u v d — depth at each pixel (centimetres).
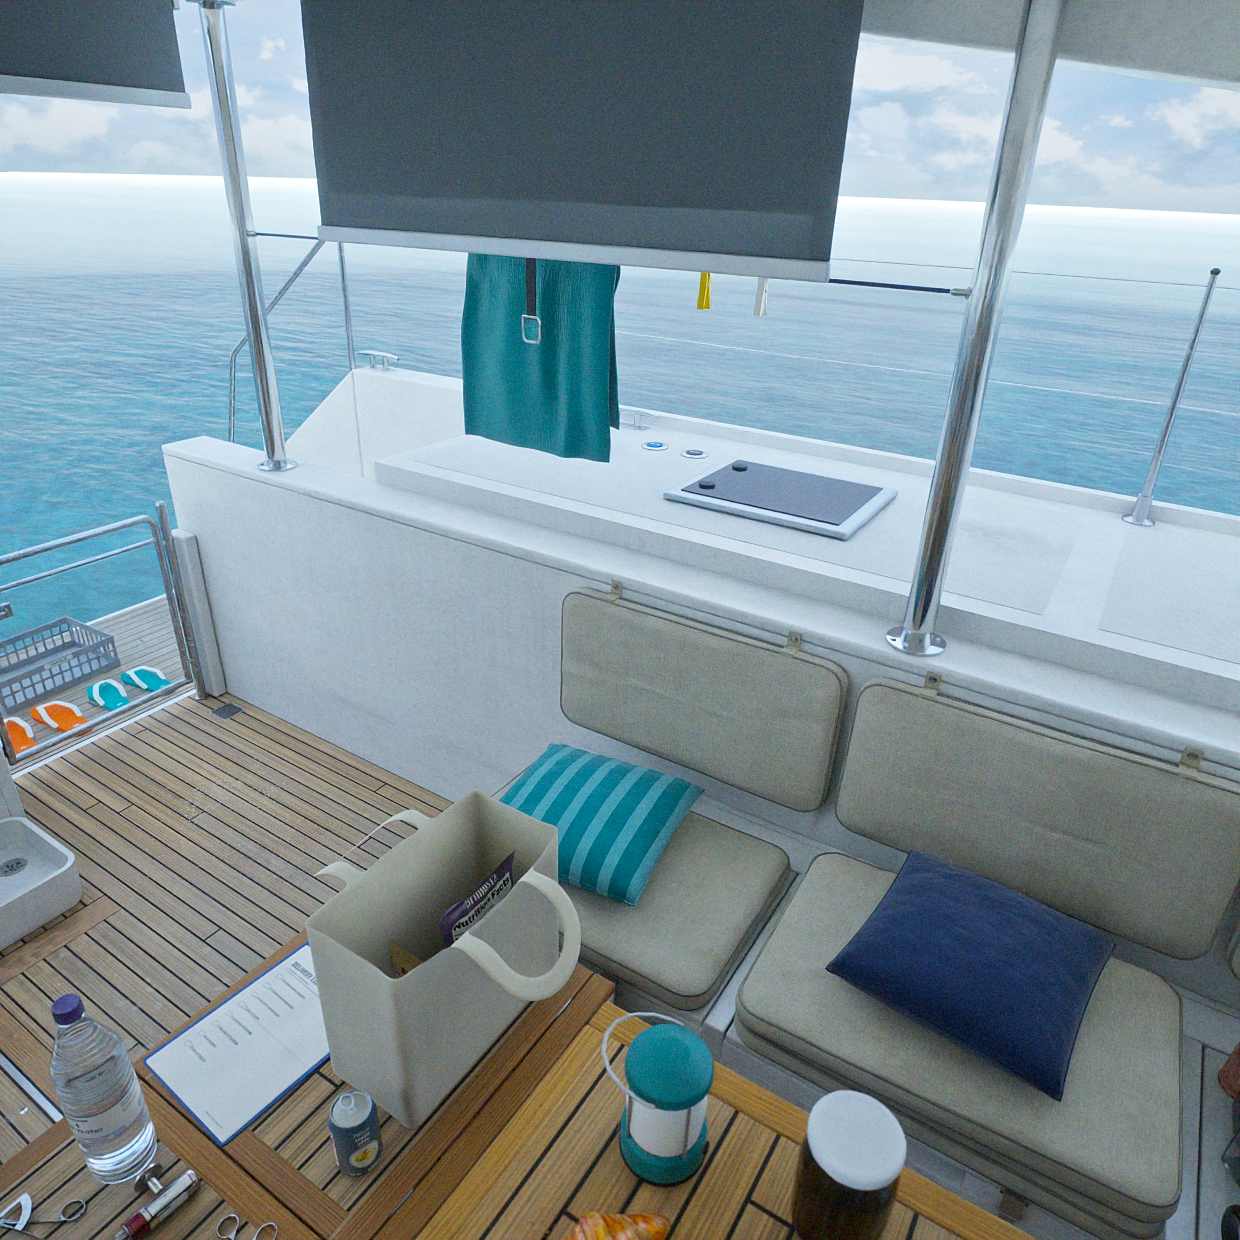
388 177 186.2
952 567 189.0
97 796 257.7
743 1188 91.0
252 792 262.0
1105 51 127.5
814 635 172.9
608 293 175.4
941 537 156.6
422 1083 123.9
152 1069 132.3
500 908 131.0
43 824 245.8
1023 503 231.3
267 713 300.8
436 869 140.9
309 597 262.3
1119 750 146.4
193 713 299.2
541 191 167.5
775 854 178.6
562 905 127.6
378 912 130.8
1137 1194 113.3
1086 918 156.5
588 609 196.0
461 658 234.2
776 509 211.7
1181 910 146.6
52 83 179.7
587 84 154.9
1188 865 143.7
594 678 201.6
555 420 195.1
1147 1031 135.1
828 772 177.4
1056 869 155.9
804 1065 137.5
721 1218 88.2
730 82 141.6
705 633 182.2
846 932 151.5
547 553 204.8
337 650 264.6
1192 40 121.8
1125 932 153.2
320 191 198.1
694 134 147.6
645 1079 85.8
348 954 115.5
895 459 253.0
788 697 174.8
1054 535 209.4
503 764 241.3
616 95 152.6
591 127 157.3
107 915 216.5
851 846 187.0
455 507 231.6
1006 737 153.7
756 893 168.9
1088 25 127.5
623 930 159.1
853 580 181.3
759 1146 95.1
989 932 136.7
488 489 227.2
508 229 174.7
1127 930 152.8
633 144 154.1
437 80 171.2
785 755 179.7
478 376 204.1
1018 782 154.2
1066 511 226.5
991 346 141.7
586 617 196.5
